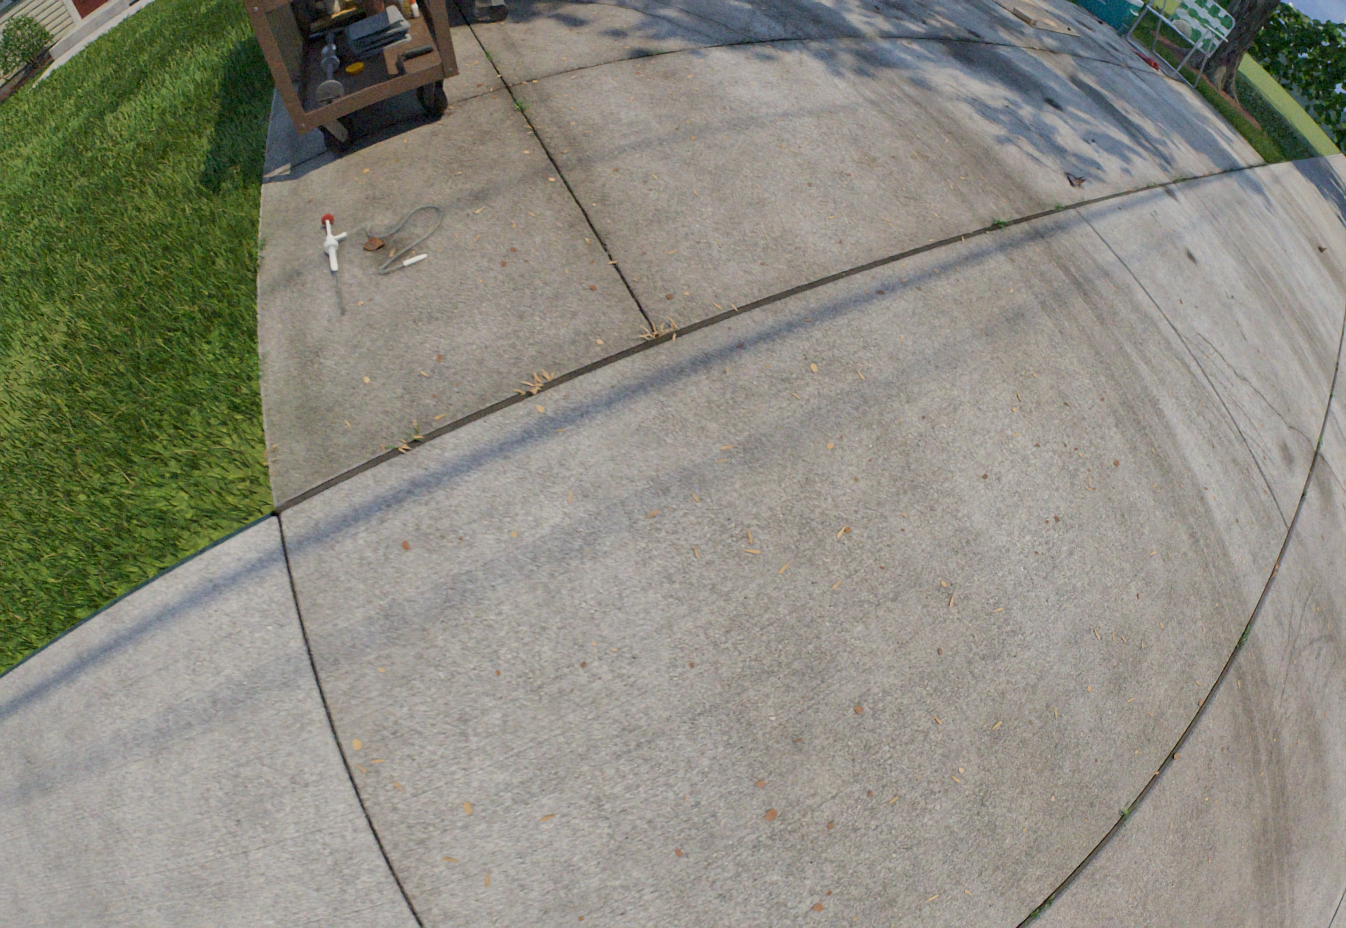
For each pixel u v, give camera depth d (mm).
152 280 850
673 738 673
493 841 589
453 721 650
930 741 692
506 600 727
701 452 848
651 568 767
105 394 775
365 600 701
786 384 914
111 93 1385
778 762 670
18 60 1979
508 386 865
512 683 682
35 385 736
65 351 780
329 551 722
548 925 547
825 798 652
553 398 863
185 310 860
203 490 723
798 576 781
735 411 883
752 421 878
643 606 744
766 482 837
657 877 592
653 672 708
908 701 715
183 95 1253
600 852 600
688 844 615
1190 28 2220
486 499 784
